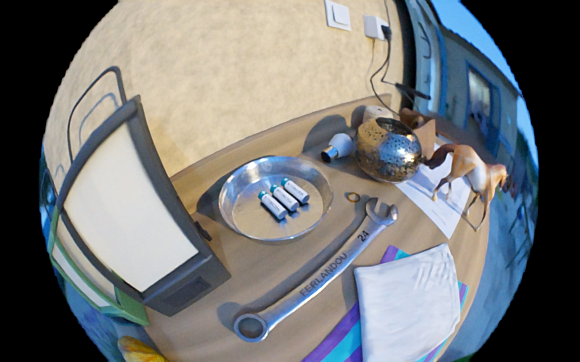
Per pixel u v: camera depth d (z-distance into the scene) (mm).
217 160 264
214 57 192
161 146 212
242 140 293
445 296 125
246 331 148
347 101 423
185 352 106
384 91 521
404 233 224
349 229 242
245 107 273
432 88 1604
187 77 185
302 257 218
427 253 188
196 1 97
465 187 268
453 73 1801
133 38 70
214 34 166
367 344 115
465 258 155
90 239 55
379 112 364
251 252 227
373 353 102
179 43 142
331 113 372
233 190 275
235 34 185
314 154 373
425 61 476
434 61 1312
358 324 144
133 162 82
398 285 166
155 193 104
